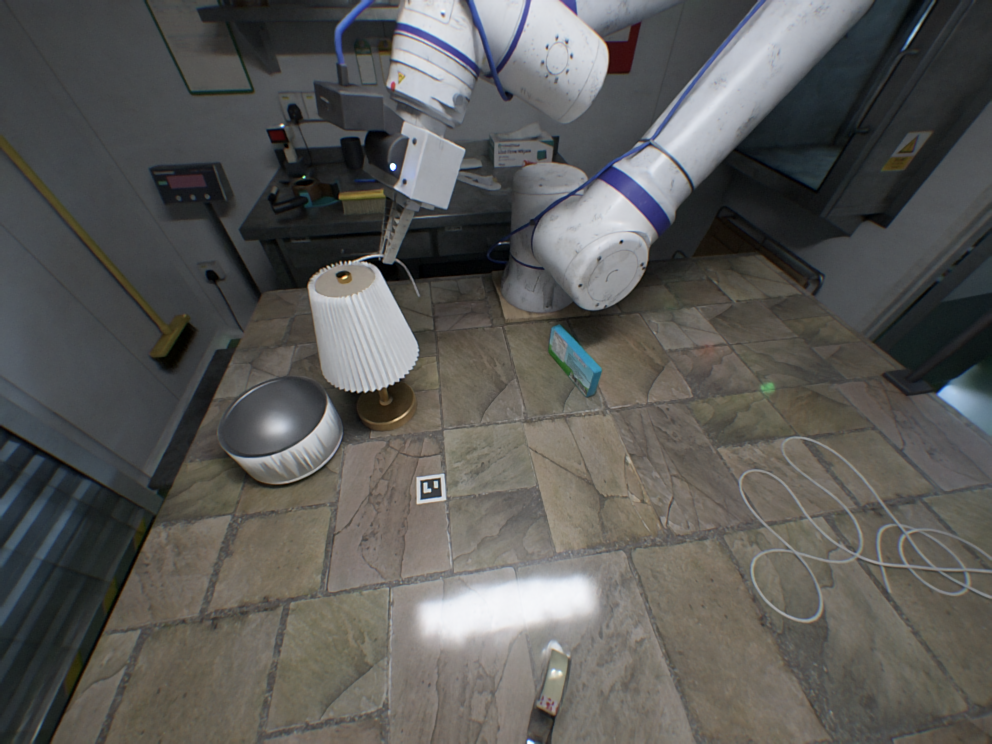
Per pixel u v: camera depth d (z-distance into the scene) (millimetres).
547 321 900
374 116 380
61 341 1237
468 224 1264
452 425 690
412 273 2056
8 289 1103
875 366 798
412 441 666
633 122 1680
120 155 1464
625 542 547
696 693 432
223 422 578
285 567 523
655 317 911
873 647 462
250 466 554
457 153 438
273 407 655
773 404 726
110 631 472
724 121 557
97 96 1330
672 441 667
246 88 1371
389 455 646
